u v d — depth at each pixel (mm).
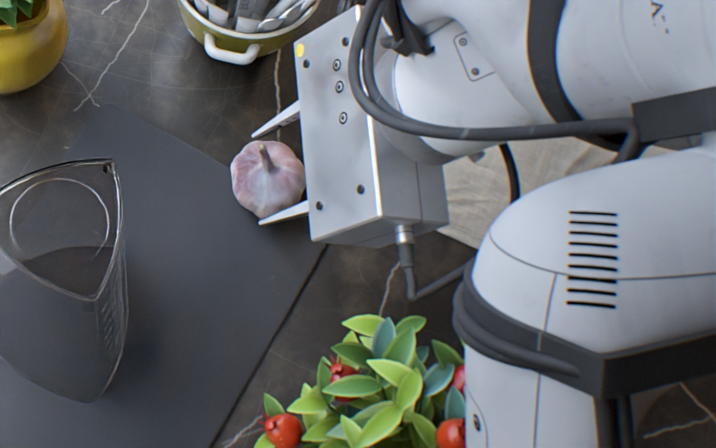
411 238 729
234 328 843
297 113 842
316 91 784
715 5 434
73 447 800
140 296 853
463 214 891
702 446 810
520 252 420
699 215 408
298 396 823
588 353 393
